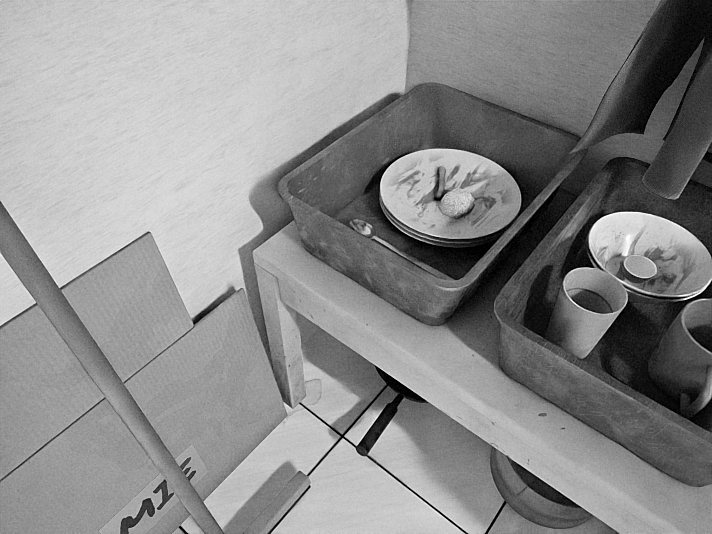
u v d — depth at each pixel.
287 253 0.765
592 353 0.652
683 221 0.731
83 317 0.630
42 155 0.513
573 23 0.734
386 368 0.724
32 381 0.609
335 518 0.926
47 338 0.605
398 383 1.099
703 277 0.662
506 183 0.821
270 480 0.968
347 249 0.675
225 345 0.839
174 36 0.563
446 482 0.970
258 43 0.658
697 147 0.605
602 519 0.603
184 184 0.673
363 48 0.829
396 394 1.087
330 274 0.739
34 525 0.682
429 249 0.767
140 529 0.839
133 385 0.725
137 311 0.687
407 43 0.919
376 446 1.014
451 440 1.023
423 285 0.614
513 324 0.548
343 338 0.754
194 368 0.804
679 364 0.576
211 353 0.821
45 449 0.655
